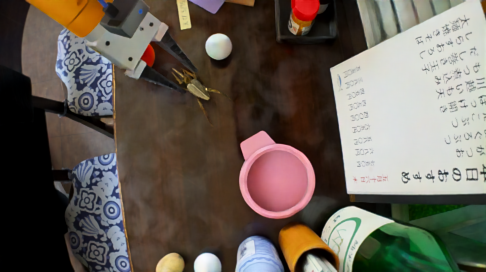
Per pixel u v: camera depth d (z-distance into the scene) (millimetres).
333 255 370
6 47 664
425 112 385
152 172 551
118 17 335
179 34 579
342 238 407
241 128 559
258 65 571
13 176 607
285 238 473
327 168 551
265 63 572
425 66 378
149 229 540
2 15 645
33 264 620
